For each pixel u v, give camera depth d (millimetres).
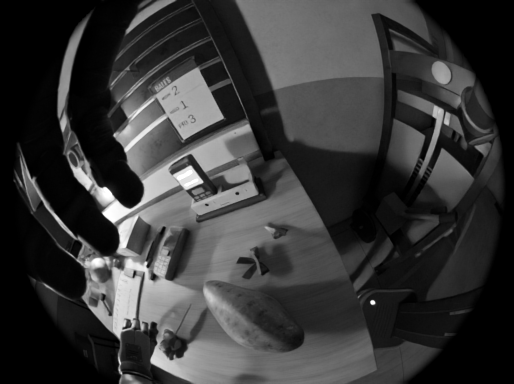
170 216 454
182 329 165
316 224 266
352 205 940
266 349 81
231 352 123
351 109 431
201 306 205
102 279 251
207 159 423
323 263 207
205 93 307
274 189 376
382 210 488
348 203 904
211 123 372
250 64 301
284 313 124
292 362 92
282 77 340
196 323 176
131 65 172
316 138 512
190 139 391
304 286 191
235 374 83
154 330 138
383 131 410
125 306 201
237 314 122
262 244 276
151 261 322
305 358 92
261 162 489
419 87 286
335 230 1052
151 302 220
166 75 238
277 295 194
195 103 319
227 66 256
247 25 203
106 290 257
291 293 189
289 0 128
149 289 252
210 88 310
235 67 262
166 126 342
